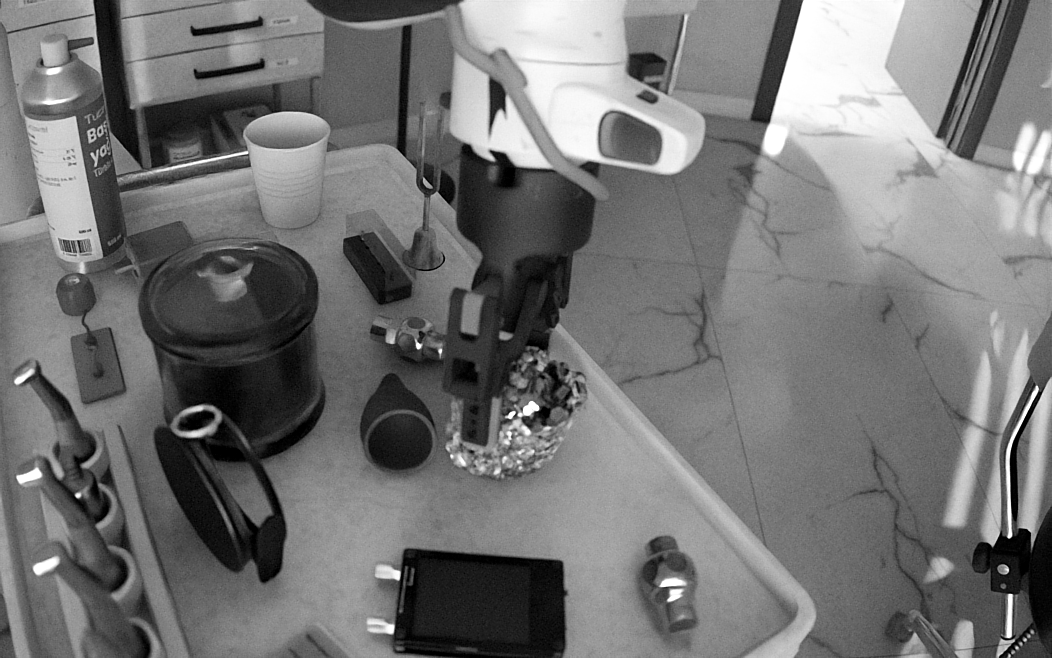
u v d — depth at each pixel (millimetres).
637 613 410
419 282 623
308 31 1789
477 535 442
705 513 458
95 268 587
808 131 3107
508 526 449
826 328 2058
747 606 417
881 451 1706
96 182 551
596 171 409
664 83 3051
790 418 1770
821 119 3234
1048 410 1867
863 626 1332
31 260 592
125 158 905
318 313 581
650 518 463
